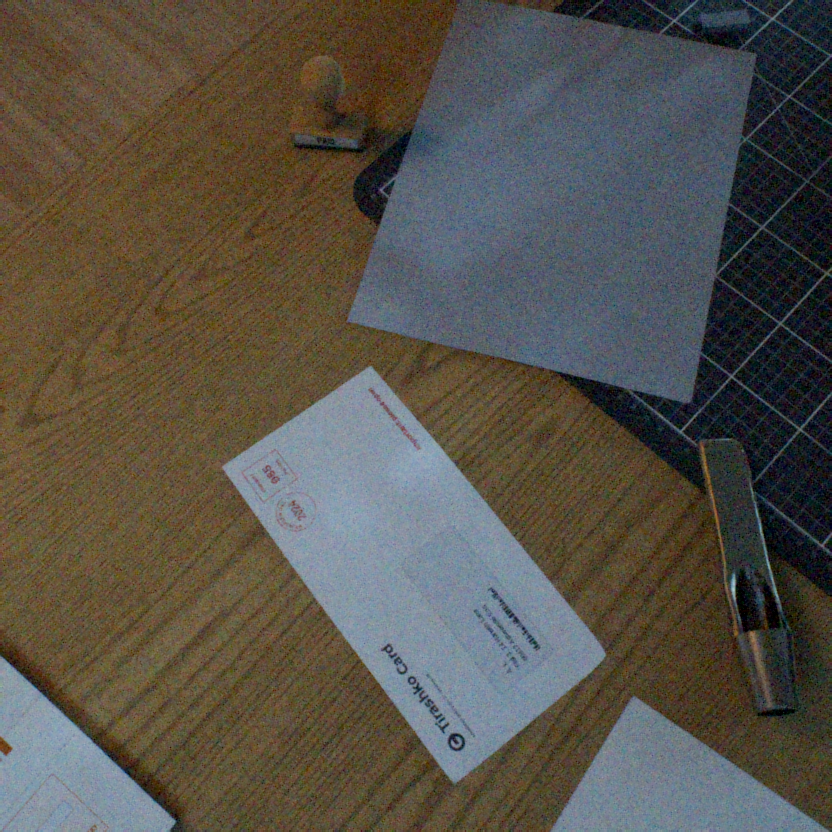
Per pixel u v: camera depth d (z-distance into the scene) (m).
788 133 0.676
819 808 0.508
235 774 0.517
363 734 0.524
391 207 0.654
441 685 0.533
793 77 0.695
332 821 0.507
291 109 0.691
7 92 1.650
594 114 0.683
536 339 0.614
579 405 0.599
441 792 0.512
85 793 0.506
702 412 0.594
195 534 0.569
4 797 0.506
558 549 0.563
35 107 1.637
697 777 0.513
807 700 0.529
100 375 0.610
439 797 0.511
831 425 0.590
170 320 0.625
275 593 0.555
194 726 0.527
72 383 0.608
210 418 0.598
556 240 0.643
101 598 0.555
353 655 0.541
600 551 0.563
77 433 0.595
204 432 0.594
